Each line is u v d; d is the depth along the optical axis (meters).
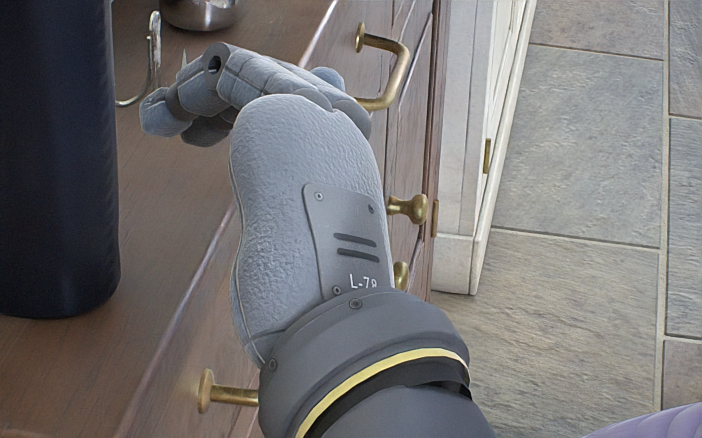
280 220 0.460
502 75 2.173
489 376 1.874
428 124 1.623
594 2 2.867
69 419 0.504
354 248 0.469
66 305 0.547
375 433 0.412
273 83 0.501
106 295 0.558
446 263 2.001
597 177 2.300
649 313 2.000
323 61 0.786
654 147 2.389
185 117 0.540
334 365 0.427
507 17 2.175
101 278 0.551
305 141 0.476
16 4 0.483
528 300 2.017
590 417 1.811
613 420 1.807
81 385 0.519
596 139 2.402
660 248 2.142
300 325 0.444
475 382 1.863
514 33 2.346
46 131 0.508
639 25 2.786
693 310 2.008
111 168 0.535
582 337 1.950
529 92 2.531
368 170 0.496
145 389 0.522
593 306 2.010
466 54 1.849
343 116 0.500
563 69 2.612
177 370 0.561
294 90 0.500
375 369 0.428
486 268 2.078
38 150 0.512
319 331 0.437
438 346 0.440
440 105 1.689
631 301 2.023
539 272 2.075
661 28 2.780
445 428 0.433
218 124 0.553
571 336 1.951
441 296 2.018
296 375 0.432
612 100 2.520
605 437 0.382
